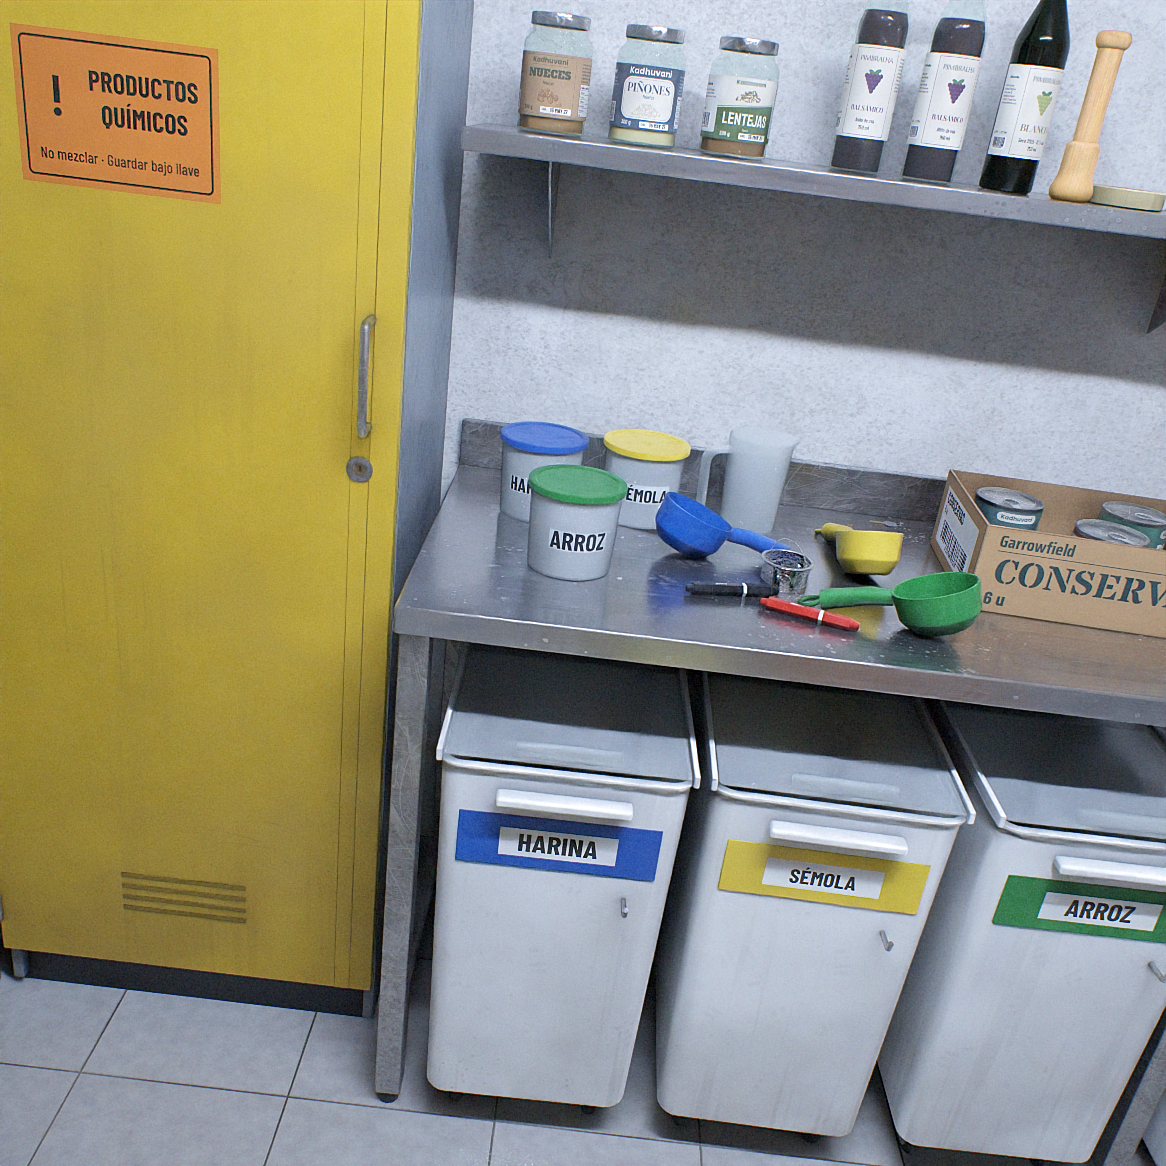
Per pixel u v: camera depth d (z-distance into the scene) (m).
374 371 1.389
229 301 1.361
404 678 1.422
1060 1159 1.686
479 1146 1.694
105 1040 1.793
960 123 1.489
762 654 1.364
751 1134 1.772
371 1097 1.752
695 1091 1.658
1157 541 1.639
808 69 1.632
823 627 1.445
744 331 1.794
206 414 1.422
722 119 1.490
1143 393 1.809
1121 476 1.868
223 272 1.346
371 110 1.264
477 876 1.494
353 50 1.239
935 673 1.365
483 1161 1.671
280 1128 1.682
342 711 1.598
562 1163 1.684
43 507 1.485
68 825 1.703
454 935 1.541
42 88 1.268
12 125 1.287
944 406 1.831
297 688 1.585
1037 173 1.678
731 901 1.499
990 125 1.653
